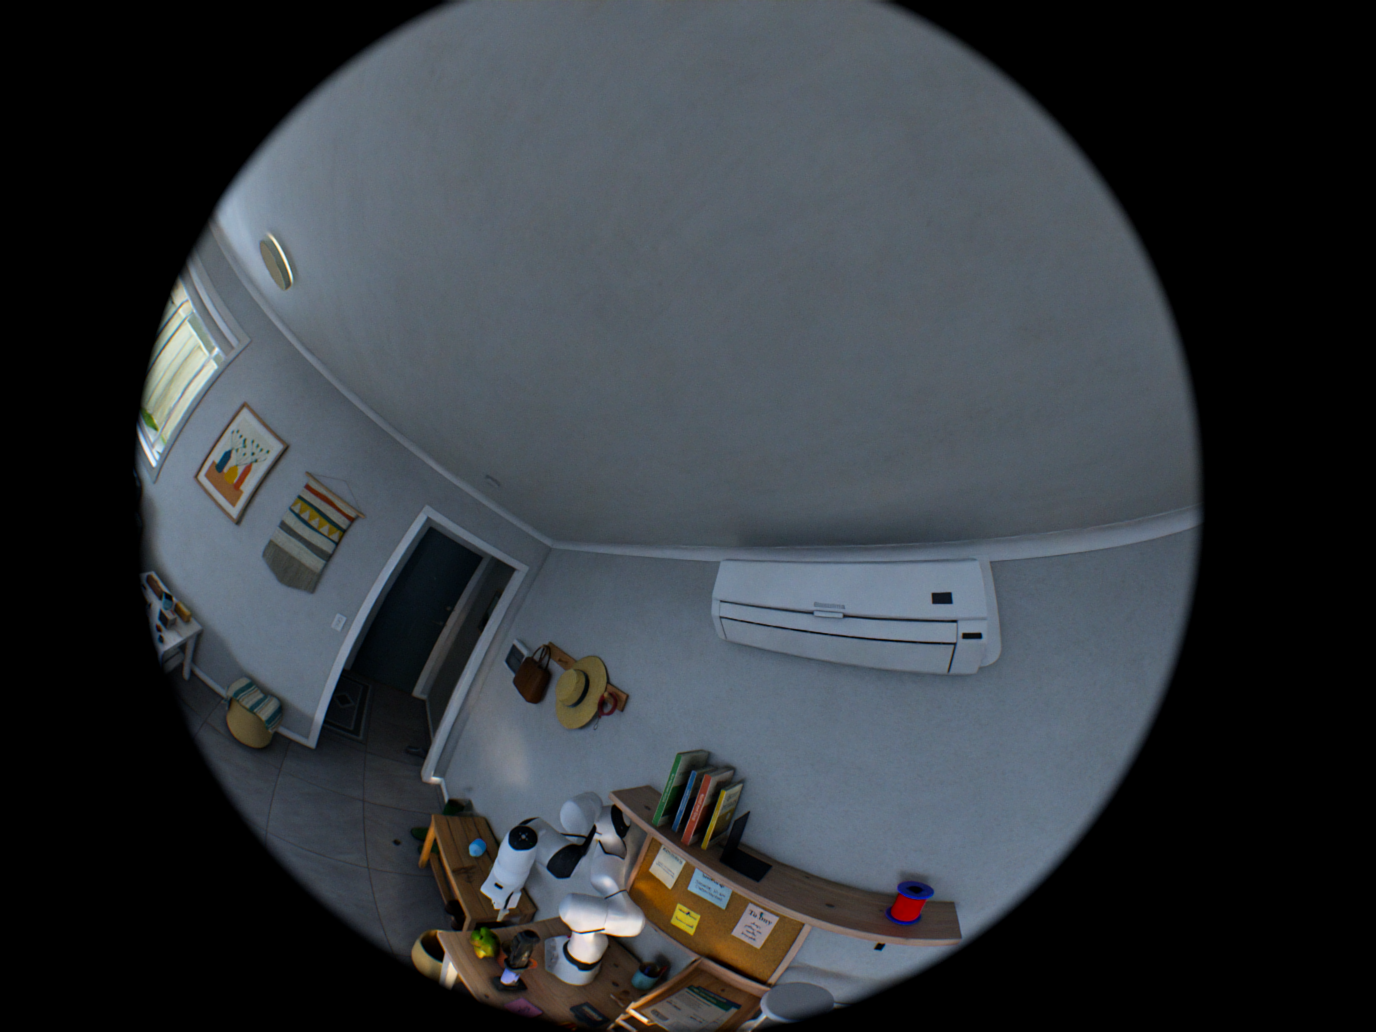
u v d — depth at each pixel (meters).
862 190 0.202
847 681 0.657
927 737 0.433
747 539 1.073
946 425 0.400
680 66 0.132
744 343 0.446
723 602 0.912
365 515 1.374
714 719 0.813
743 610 0.831
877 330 0.339
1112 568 0.240
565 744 1.061
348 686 1.557
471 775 1.220
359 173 0.215
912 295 0.275
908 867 0.230
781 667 0.803
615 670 1.196
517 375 0.707
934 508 0.572
